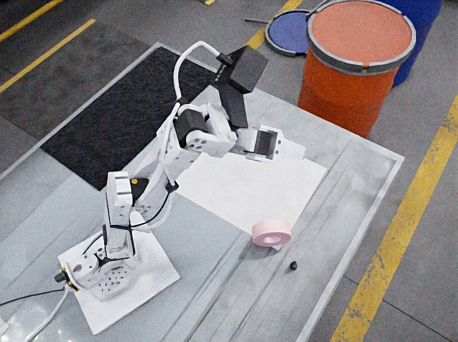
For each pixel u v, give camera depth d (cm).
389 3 171.8
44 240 71.5
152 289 64.9
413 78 214.6
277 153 46.4
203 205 74.3
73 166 80.0
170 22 250.2
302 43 230.9
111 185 47.3
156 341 61.2
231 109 44.4
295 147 47.7
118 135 84.1
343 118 158.8
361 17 148.2
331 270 66.5
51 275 67.8
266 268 67.1
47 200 76.2
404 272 155.2
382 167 77.7
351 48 138.7
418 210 169.9
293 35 235.3
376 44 139.4
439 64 220.0
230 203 74.3
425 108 202.3
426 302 148.5
